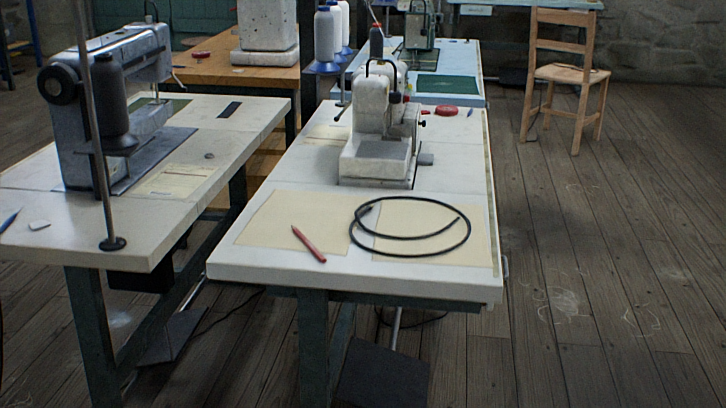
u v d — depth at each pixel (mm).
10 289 2593
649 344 2326
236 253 1331
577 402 2047
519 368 2199
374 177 1646
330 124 2117
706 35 5637
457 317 2470
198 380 2119
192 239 3010
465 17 5861
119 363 1630
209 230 3096
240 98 2388
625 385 2122
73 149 1553
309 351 1417
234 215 2448
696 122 4800
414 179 1768
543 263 2853
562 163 3976
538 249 2970
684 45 5696
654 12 5622
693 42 5676
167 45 1873
